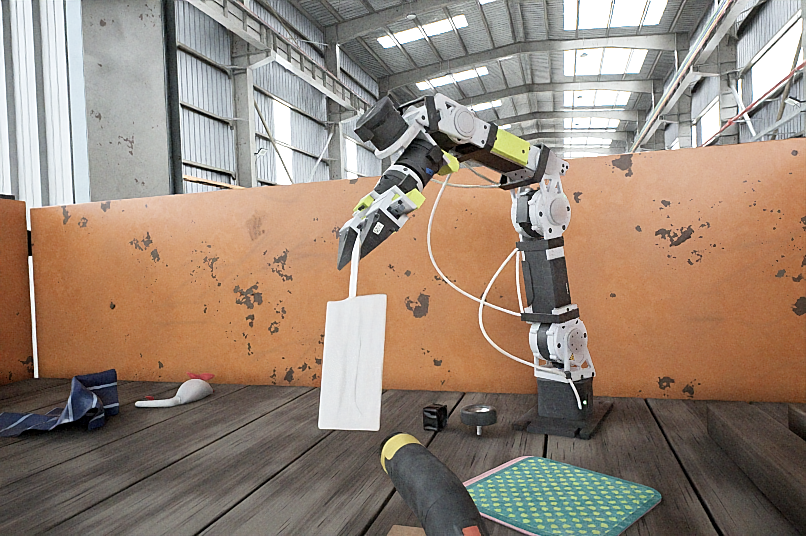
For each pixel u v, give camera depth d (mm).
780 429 717
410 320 1235
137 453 873
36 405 1227
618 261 1100
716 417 804
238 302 1369
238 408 1129
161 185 2921
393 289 1245
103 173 2554
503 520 589
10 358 1508
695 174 1054
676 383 1074
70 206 1524
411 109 831
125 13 2718
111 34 2628
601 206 1107
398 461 454
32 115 2617
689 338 1065
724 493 646
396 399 1150
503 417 990
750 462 673
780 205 1013
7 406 1229
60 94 2562
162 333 1442
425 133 773
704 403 1029
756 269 1028
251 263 1355
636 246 1089
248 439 922
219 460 826
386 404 1113
